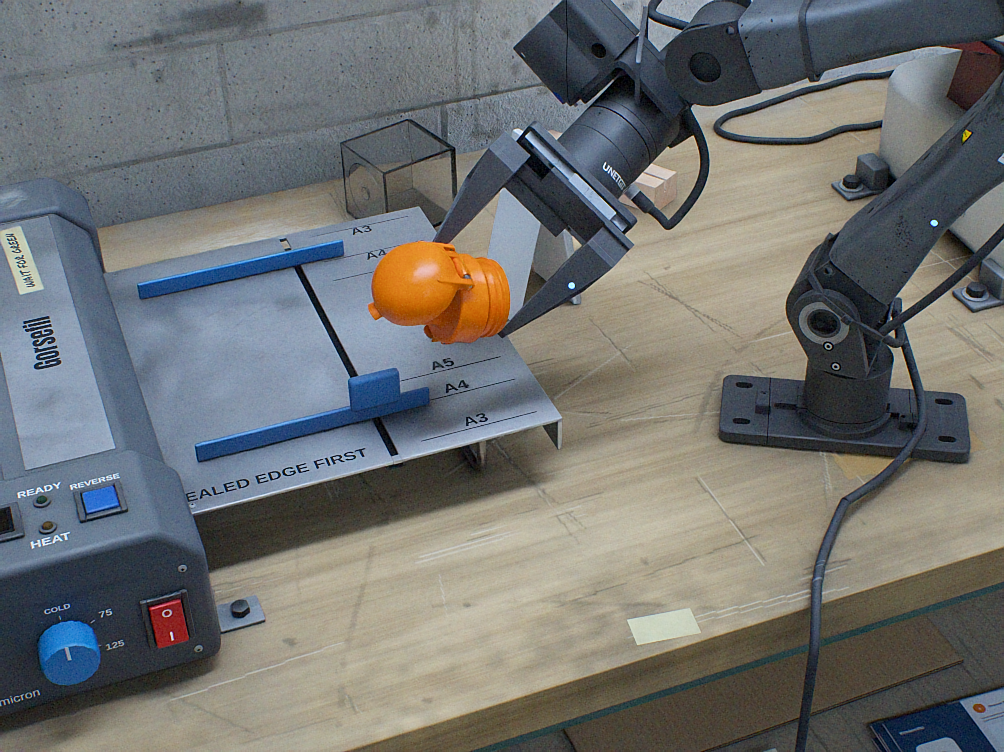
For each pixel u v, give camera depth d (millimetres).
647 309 1355
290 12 1491
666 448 1202
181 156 1536
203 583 979
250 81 1516
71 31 1424
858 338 1122
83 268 1210
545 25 1100
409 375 1181
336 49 1530
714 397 1252
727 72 1060
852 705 1804
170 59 1474
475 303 1064
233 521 1145
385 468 1190
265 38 1498
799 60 1030
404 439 1119
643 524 1132
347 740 978
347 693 1009
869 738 1765
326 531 1134
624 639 1041
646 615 1059
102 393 1063
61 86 1449
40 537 941
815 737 1768
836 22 1005
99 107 1475
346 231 1352
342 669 1026
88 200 1524
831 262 1115
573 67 1107
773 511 1141
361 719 991
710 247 1434
